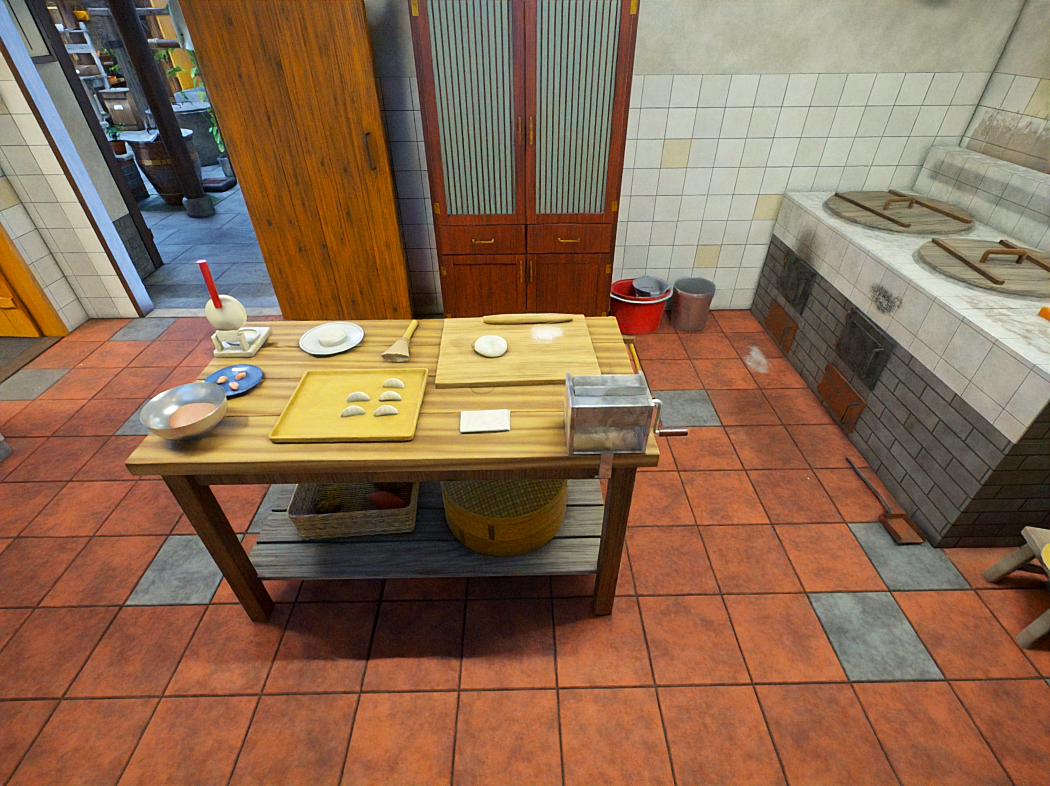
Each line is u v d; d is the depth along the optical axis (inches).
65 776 54.42
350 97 95.80
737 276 131.39
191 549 77.18
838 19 99.27
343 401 55.53
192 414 50.63
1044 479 67.71
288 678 62.21
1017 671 62.39
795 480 87.70
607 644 65.34
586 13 82.84
